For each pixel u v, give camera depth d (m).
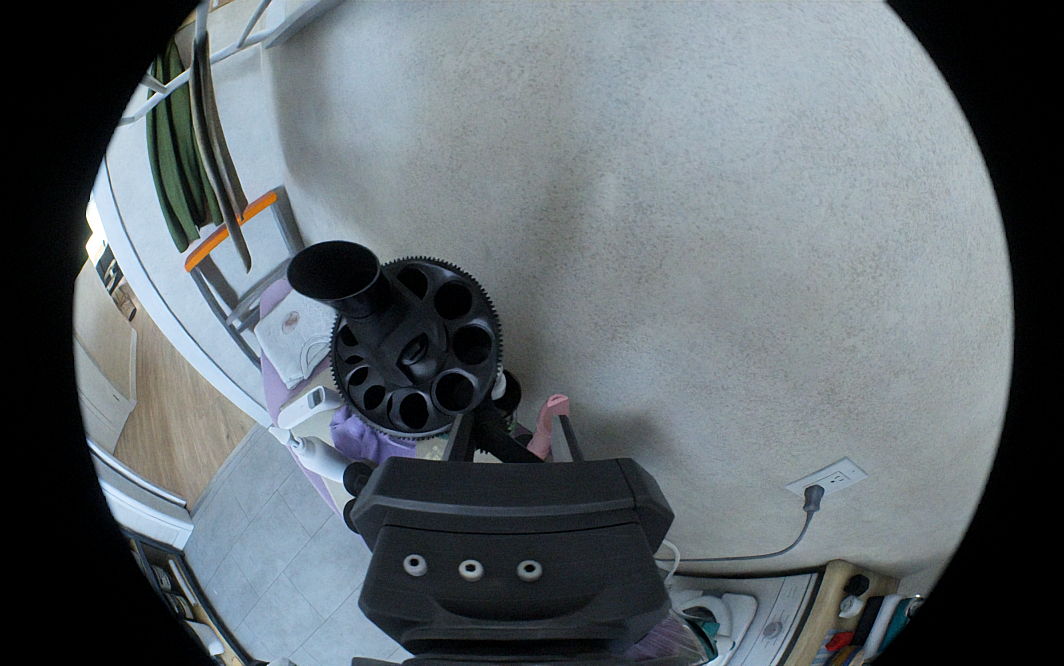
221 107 0.328
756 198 0.156
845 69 0.057
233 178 0.262
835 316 0.157
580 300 0.314
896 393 0.132
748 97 0.116
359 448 0.425
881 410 0.151
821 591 0.263
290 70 0.315
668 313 0.260
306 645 0.443
